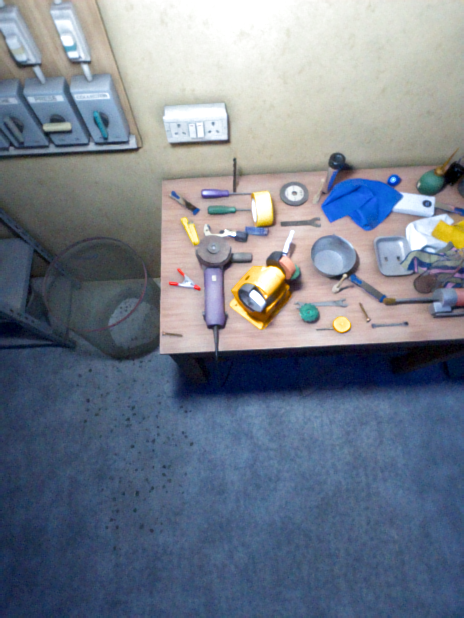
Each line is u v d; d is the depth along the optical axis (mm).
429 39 820
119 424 1768
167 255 1124
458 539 1579
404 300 1024
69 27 705
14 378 1853
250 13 751
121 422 1771
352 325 1037
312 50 831
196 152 1120
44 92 826
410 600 1510
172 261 1116
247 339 1030
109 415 1783
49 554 1593
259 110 982
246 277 1009
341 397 1788
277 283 903
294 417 1761
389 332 1028
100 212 1399
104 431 1758
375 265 1097
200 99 941
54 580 1560
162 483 1677
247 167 1196
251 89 920
